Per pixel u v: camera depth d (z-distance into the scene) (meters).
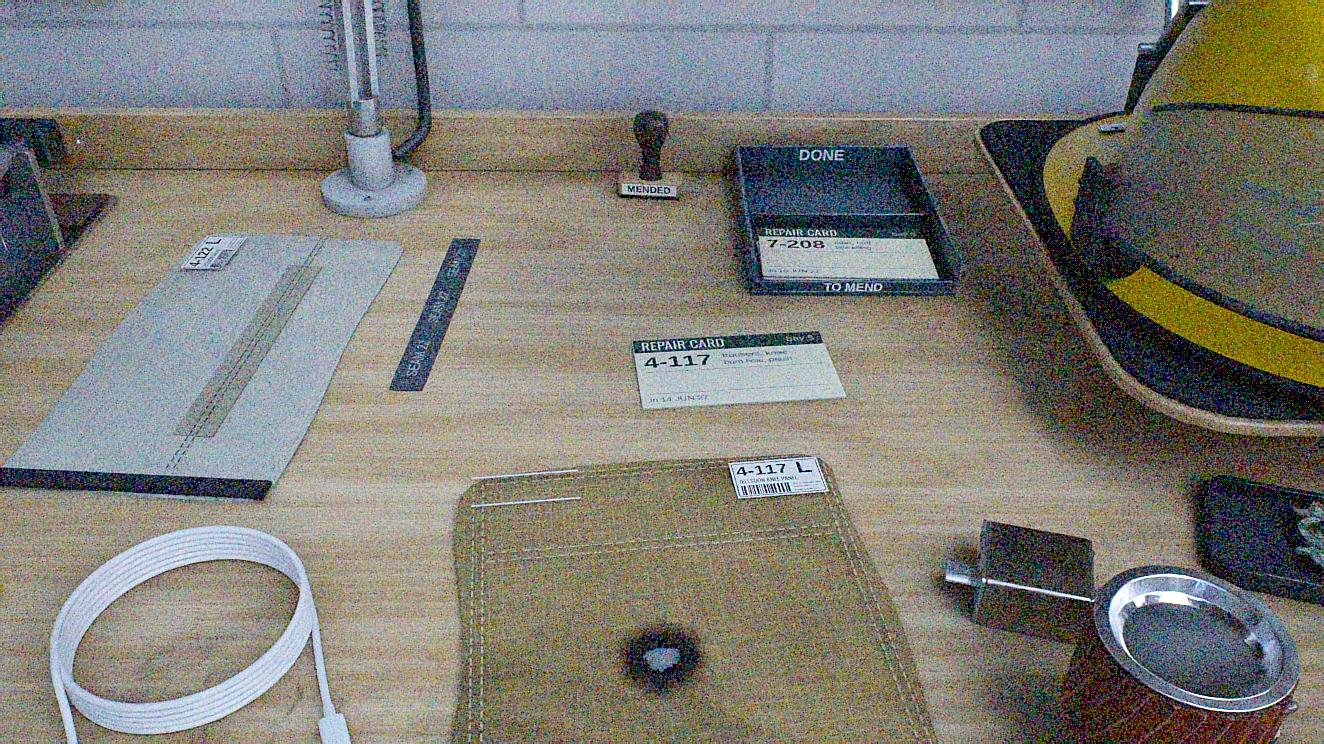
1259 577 0.547
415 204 0.895
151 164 0.947
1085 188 0.616
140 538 0.579
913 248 0.829
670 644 0.515
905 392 0.691
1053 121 0.858
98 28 0.908
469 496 0.603
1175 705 0.392
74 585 0.551
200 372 0.695
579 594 0.543
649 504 0.597
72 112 0.922
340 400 0.680
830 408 0.677
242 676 0.479
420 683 0.503
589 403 0.679
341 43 0.829
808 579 0.552
